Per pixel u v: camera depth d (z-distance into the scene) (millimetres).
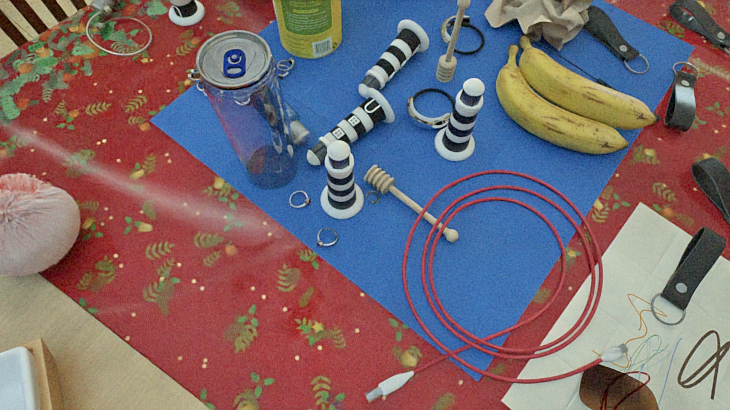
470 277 427
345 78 527
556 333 406
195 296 416
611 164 484
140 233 441
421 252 437
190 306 412
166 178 467
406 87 523
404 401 381
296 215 451
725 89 533
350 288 422
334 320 409
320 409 377
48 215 382
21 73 522
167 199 457
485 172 473
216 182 467
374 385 386
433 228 434
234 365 391
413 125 501
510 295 421
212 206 455
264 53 341
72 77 521
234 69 332
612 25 551
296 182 467
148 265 427
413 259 434
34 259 380
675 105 497
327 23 500
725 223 458
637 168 484
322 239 441
